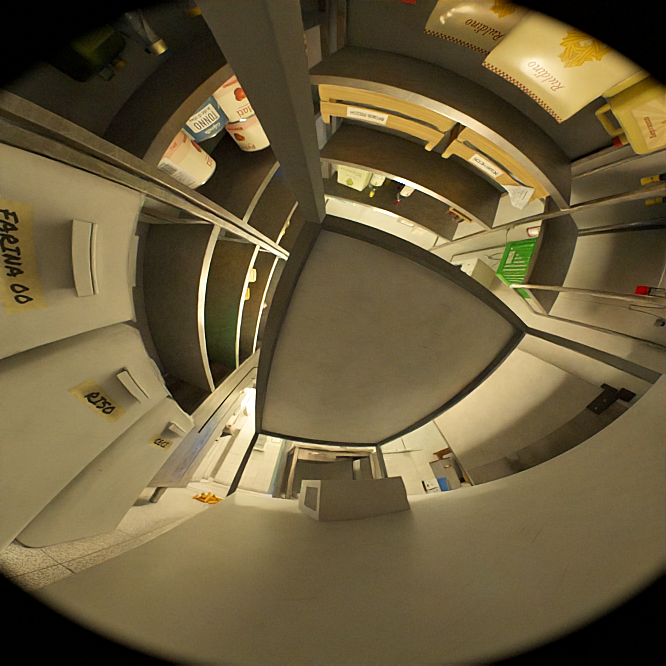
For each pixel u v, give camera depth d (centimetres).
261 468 179.5
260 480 150.7
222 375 88.0
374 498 24.4
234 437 230.4
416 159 28.5
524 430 30.7
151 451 16.1
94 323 8.5
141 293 37.8
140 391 17.5
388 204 69.5
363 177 44.4
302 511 22.6
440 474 99.5
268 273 91.0
